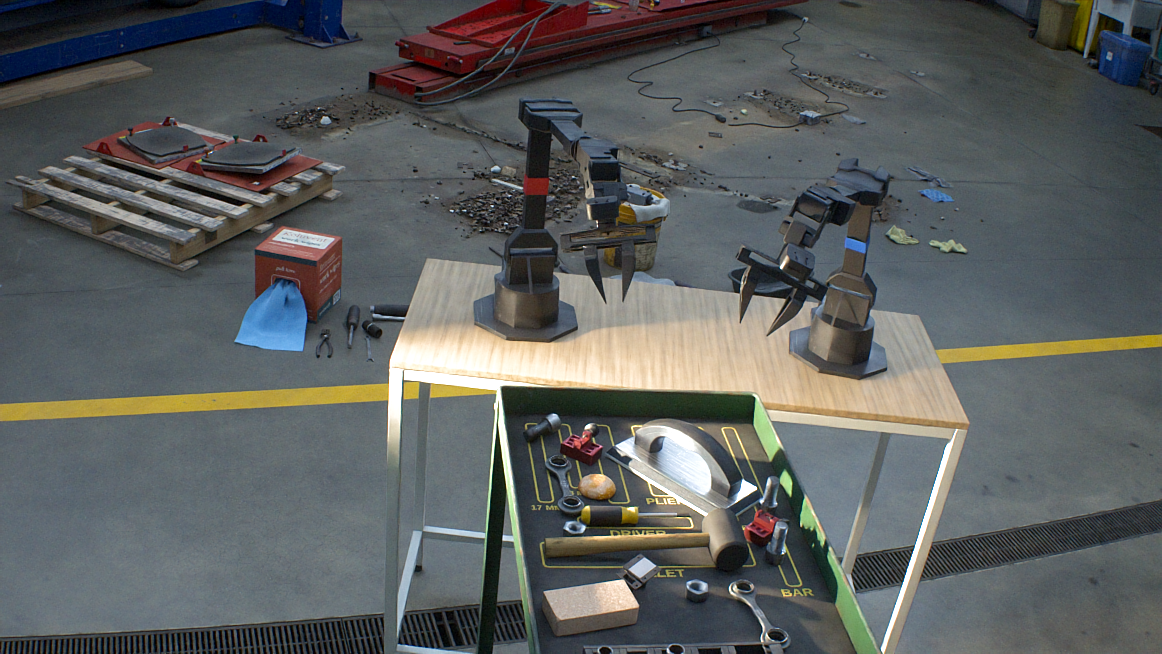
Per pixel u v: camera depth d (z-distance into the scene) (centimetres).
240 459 328.7
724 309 250.8
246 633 266.5
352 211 496.8
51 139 546.2
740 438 206.4
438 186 532.2
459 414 363.6
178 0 723.6
